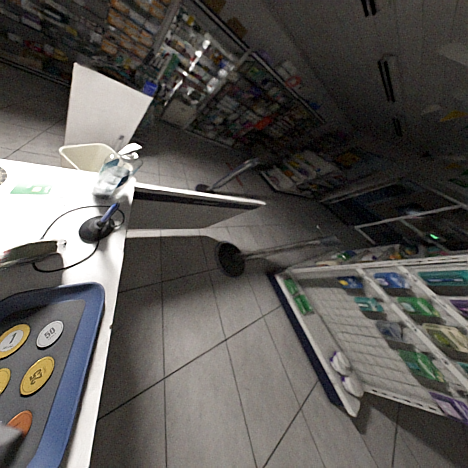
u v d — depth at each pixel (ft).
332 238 2.755
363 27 5.363
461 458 3.217
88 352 0.568
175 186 5.700
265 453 2.072
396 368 2.821
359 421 2.856
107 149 3.493
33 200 0.903
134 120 3.737
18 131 4.189
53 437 0.441
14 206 0.836
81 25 6.539
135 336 2.321
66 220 0.906
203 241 4.346
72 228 0.889
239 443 2.033
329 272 3.966
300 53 9.026
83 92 2.997
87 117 3.465
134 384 1.993
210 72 8.297
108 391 1.866
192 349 2.514
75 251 0.813
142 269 3.061
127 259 3.069
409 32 4.655
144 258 3.238
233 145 13.729
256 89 9.758
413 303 2.689
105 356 0.603
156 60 7.420
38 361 0.519
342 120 15.021
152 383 2.067
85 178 1.195
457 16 3.708
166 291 2.968
